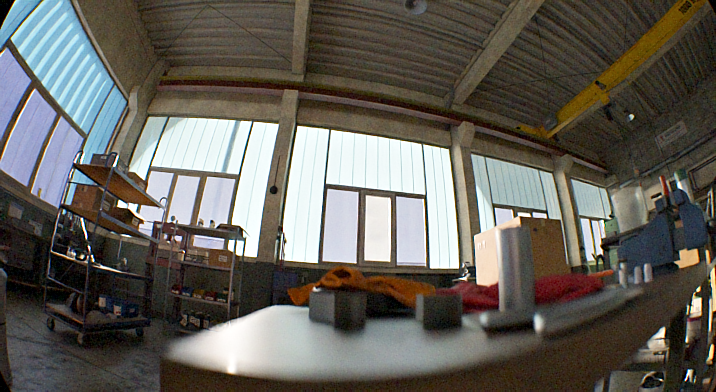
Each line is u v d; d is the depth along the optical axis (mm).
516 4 3761
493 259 1991
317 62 5816
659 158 5358
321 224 5017
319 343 136
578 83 5350
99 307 1895
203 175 4794
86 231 3365
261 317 238
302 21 4258
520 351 95
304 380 76
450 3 4143
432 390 82
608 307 122
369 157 5782
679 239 292
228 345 101
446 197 5879
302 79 5598
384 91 6442
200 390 65
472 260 4997
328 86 5175
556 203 6778
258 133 5402
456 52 5339
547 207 6613
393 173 5778
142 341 2088
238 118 5397
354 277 373
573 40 4127
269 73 5902
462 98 6156
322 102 5907
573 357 98
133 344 1873
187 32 4457
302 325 212
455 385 84
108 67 3280
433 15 4435
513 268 268
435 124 6434
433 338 156
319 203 5184
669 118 4722
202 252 4258
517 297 255
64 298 2274
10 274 1240
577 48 4355
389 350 123
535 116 7085
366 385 79
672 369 223
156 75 4844
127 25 3354
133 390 1002
